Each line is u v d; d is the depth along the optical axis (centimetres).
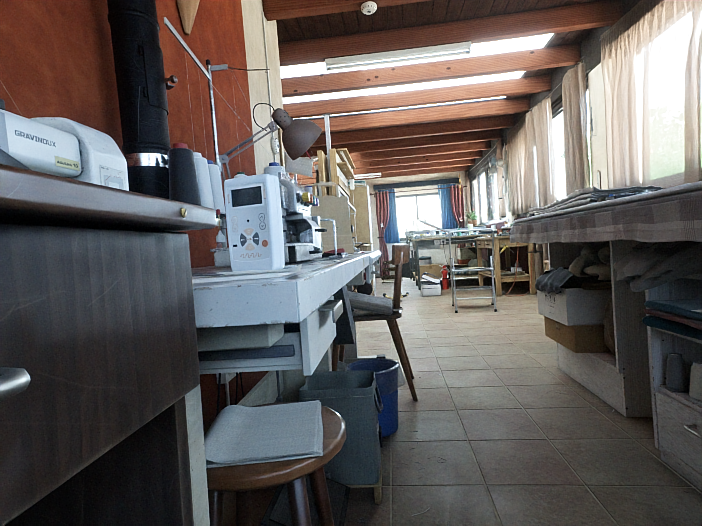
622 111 332.8
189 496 37.2
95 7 119.5
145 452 36.1
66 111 105.4
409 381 211.8
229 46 221.2
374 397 133.0
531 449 157.0
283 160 309.9
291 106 509.6
